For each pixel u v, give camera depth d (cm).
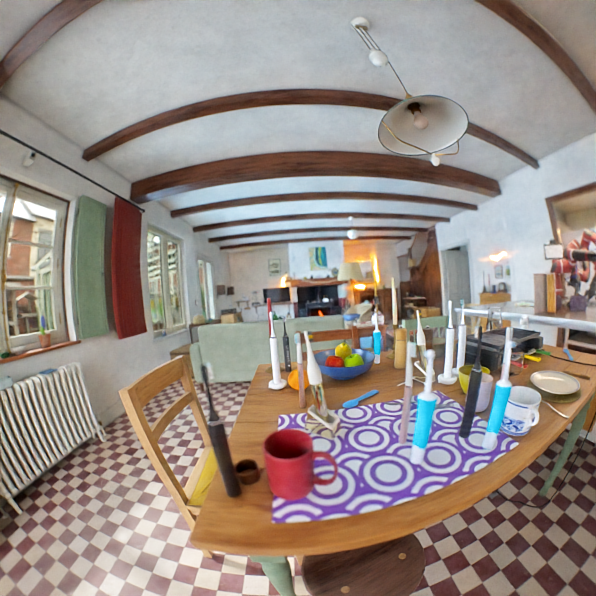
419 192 293.5
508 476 17.1
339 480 29.5
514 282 213.9
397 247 690.6
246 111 134.3
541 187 123.6
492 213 272.1
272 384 71.7
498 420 24.3
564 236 124.8
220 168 201.0
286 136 174.2
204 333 227.3
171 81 84.1
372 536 17.3
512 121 80.4
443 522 50.7
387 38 53.8
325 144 189.1
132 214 188.5
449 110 43.6
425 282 545.6
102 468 90.5
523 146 104.2
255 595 31.8
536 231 156.0
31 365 80.8
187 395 74.6
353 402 56.4
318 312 692.8
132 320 191.1
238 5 34.0
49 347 99.6
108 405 155.5
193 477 59.1
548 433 18.5
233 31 53.8
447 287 461.4
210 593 29.9
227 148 183.1
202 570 41.1
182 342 337.0
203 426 78.2
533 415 22.1
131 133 114.9
